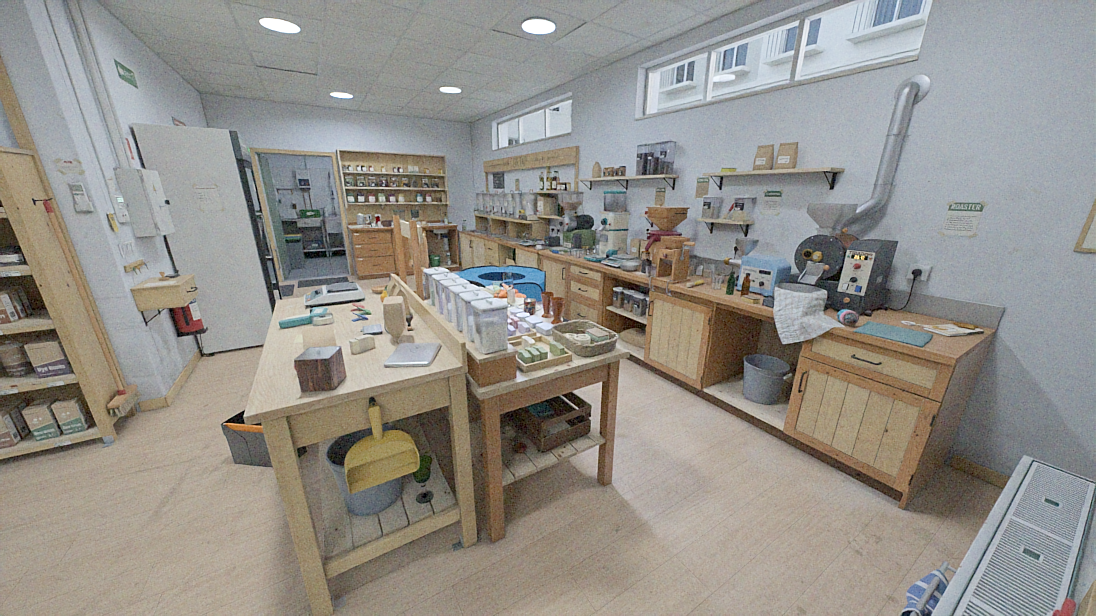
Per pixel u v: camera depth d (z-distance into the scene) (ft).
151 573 4.973
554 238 16.569
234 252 11.190
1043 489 4.466
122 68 9.709
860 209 7.396
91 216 7.419
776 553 5.351
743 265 8.592
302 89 16.674
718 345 8.965
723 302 8.133
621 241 12.397
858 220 7.496
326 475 5.691
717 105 9.945
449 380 4.547
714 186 10.384
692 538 5.570
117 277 7.827
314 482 6.559
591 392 9.644
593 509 6.063
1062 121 5.510
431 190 23.946
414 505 5.163
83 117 7.524
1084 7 5.217
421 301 6.070
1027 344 6.118
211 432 7.880
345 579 4.924
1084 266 5.545
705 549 5.399
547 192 16.261
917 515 6.019
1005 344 6.320
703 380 9.091
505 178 21.186
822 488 6.554
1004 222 6.122
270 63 13.399
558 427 6.330
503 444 6.070
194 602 4.629
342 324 5.850
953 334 6.012
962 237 6.547
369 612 4.541
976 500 6.332
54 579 4.883
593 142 14.368
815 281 7.344
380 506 5.016
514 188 20.453
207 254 10.879
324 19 9.848
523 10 9.376
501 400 4.926
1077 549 3.703
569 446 6.040
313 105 19.726
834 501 6.277
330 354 3.882
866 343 6.123
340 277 22.158
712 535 5.623
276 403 3.656
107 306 7.859
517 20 9.889
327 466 5.877
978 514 6.051
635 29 10.247
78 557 5.177
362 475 4.309
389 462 4.448
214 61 13.176
